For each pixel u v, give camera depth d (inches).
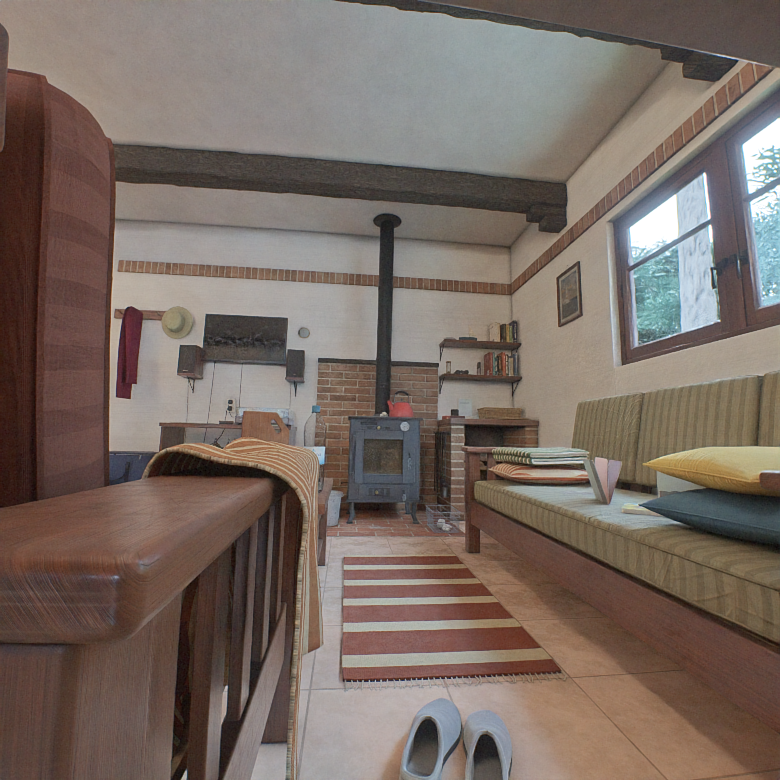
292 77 85.79
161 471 16.61
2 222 9.56
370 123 98.50
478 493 86.66
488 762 30.26
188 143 106.30
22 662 5.32
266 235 150.52
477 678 41.93
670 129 78.85
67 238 10.71
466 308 155.21
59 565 5.25
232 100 92.09
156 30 75.34
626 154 92.09
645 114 85.99
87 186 11.28
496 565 81.28
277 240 150.72
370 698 38.50
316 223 146.52
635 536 39.48
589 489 69.59
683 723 35.16
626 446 74.37
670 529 39.12
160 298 143.32
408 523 118.93
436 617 56.16
